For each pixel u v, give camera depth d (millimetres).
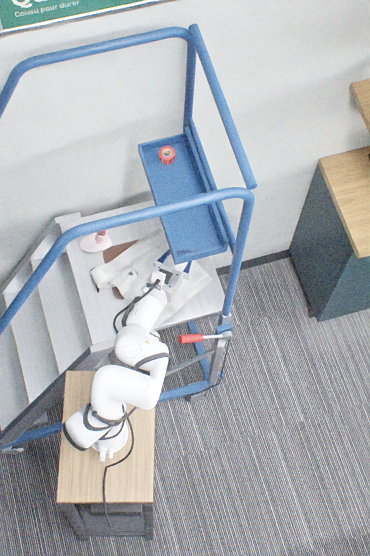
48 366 3274
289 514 3598
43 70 2311
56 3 2089
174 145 2650
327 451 3706
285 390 3806
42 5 2082
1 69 2261
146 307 2472
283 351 3878
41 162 2708
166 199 2575
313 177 3363
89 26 2209
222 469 3660
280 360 3860
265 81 2670
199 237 2528
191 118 2631
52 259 2090
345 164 3233
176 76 2508
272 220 3636
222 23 2355
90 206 3056
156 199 2537
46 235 3047
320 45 2588
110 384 2172
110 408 2222
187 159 2632
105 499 2642
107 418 2235
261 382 3817
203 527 3566
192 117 2728
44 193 2883
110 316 2852
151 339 2288
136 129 2695
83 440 2315
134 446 2713
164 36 2246
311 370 3847
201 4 2261
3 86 2324
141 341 2263
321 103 2890
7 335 3582
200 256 2494
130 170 2911
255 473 3658
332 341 3905
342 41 2604
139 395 2180
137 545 3530
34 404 3150
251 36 2445
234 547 3540
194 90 2598
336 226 3246
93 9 2143
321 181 3282
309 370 3846
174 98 2604
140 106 2589
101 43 2220
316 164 3285
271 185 3332
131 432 2545
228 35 2410
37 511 3571
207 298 2889
